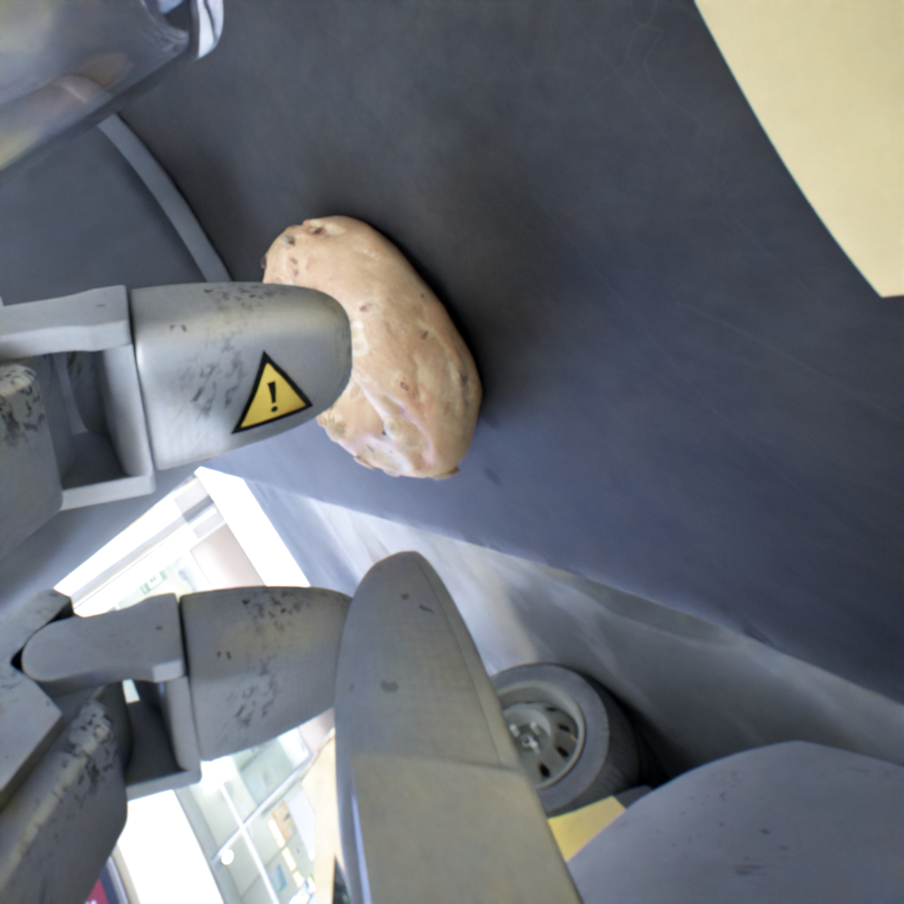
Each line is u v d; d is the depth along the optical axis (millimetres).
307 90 191
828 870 190
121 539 10525
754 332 115
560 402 168
